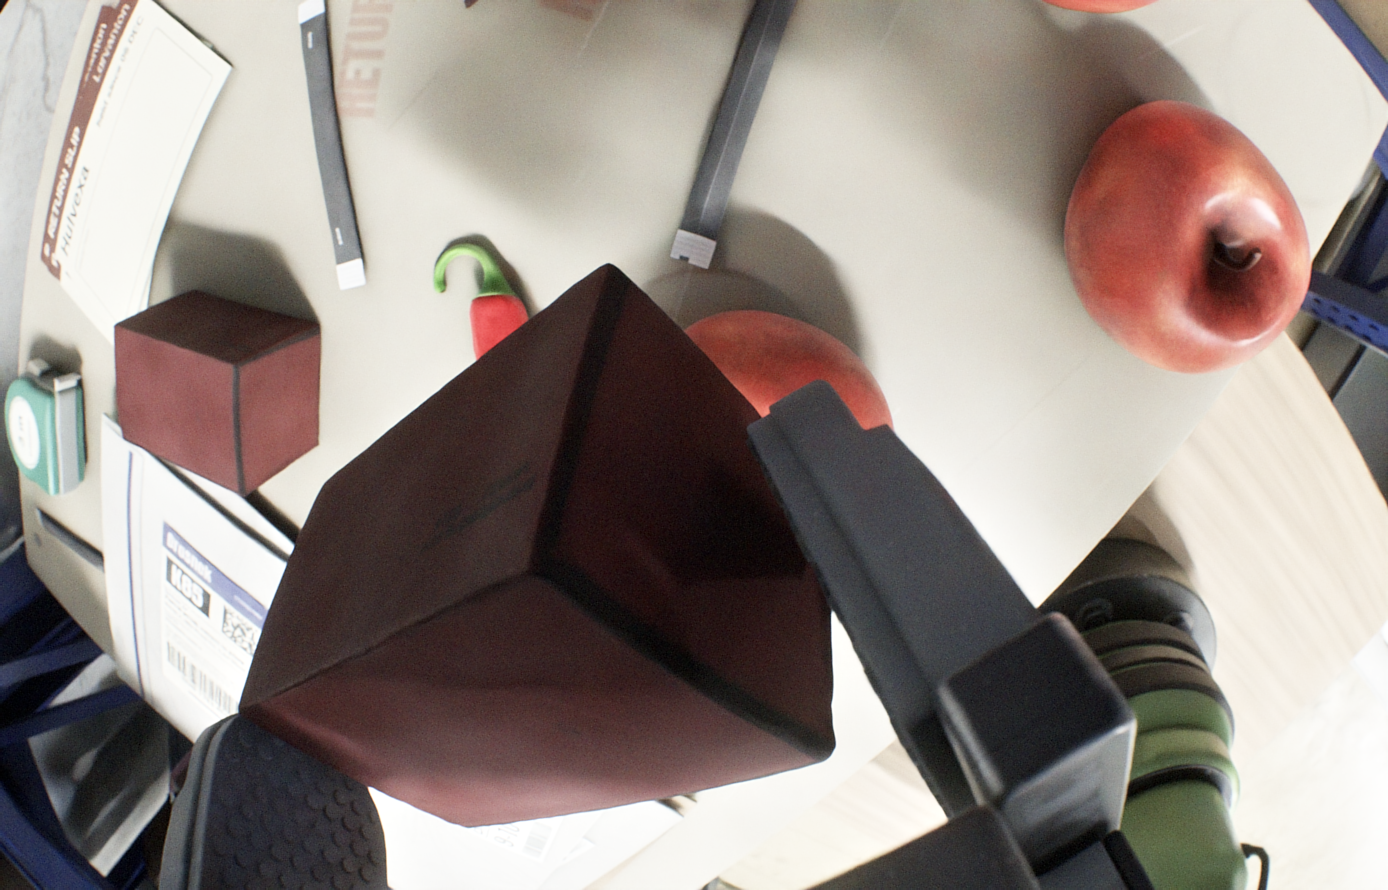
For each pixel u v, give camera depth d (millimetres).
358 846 100
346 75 209
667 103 200
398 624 71
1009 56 177
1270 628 423
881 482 65
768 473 81
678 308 225
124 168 231
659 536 78
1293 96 156
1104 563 396
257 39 206
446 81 206
